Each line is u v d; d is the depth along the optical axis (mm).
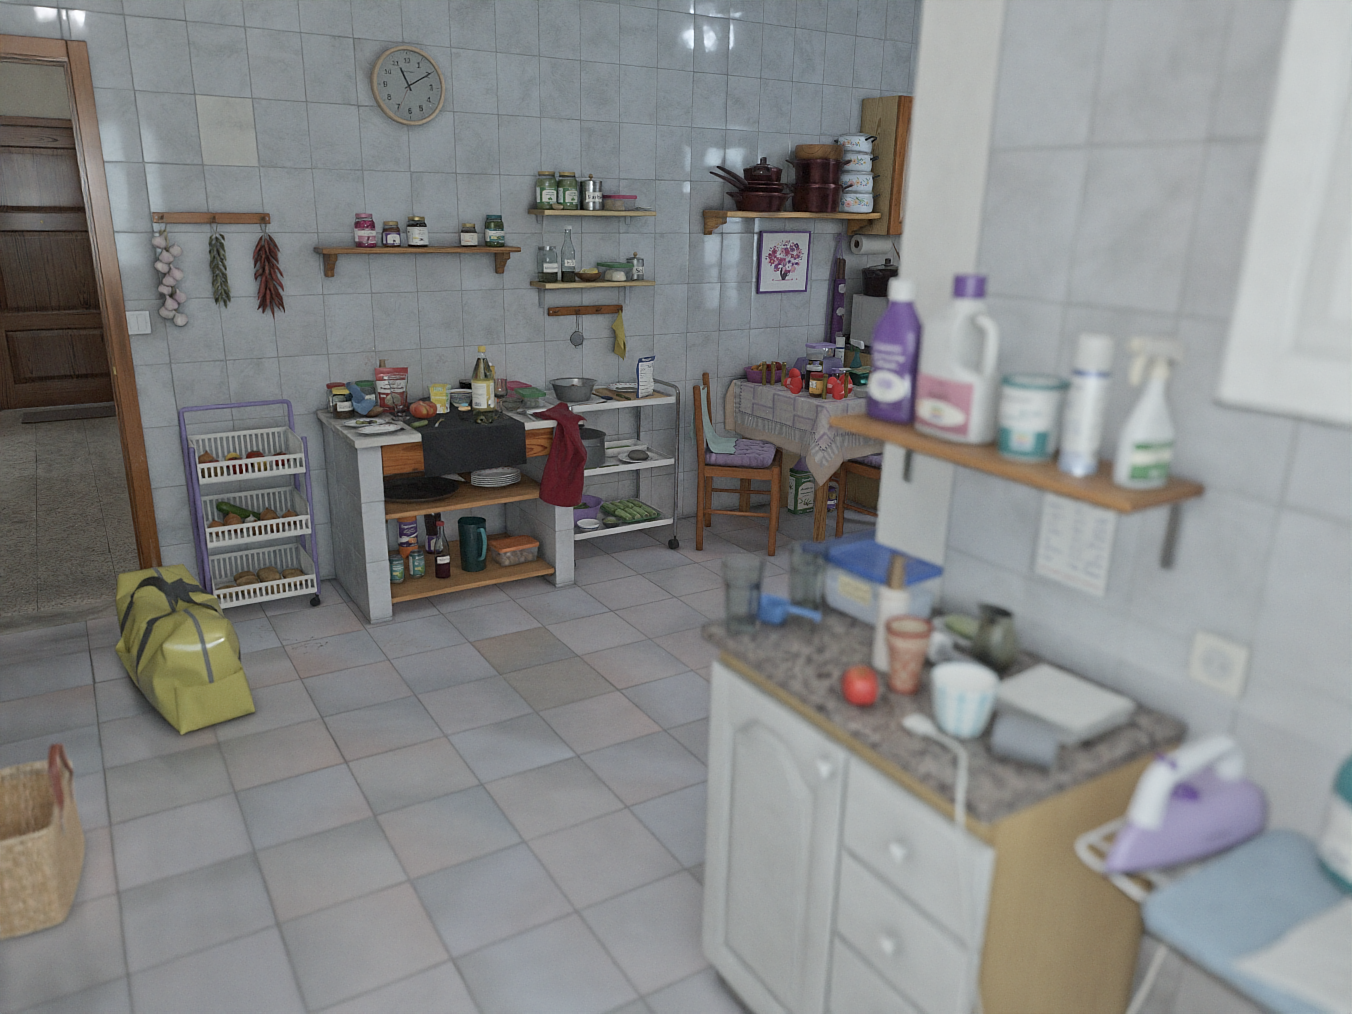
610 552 4887
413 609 4167
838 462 4729
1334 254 1026
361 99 4019
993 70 1735
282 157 3923
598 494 5108
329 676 3575
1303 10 1013
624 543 5019
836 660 1787
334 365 4241
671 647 3861
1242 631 1496
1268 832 1354
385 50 4017
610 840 2692
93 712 3298
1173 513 1557
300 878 2519
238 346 4022
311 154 3976
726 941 2086
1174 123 1476
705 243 5046
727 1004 2150
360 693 3457
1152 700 1643
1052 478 1528
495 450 4034
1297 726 1446
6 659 3657
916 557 1980
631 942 2324
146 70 3614
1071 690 1635
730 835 2011
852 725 1578
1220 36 1403
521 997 2158
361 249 4027
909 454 2035
